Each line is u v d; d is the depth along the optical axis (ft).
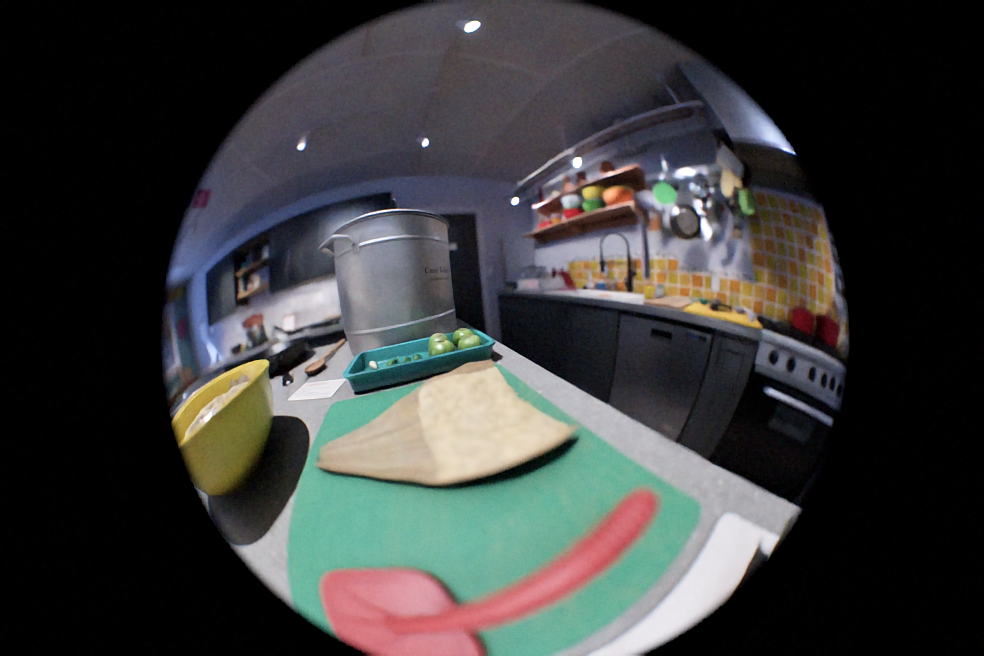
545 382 0.782
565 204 5.593
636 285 4.941
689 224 2.393
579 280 7.042
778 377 0.726
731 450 1.481
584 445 0.425
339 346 1.513
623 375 3.773
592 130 3.443
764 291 1.475
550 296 5.467
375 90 1.095
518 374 0.871
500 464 0.345
